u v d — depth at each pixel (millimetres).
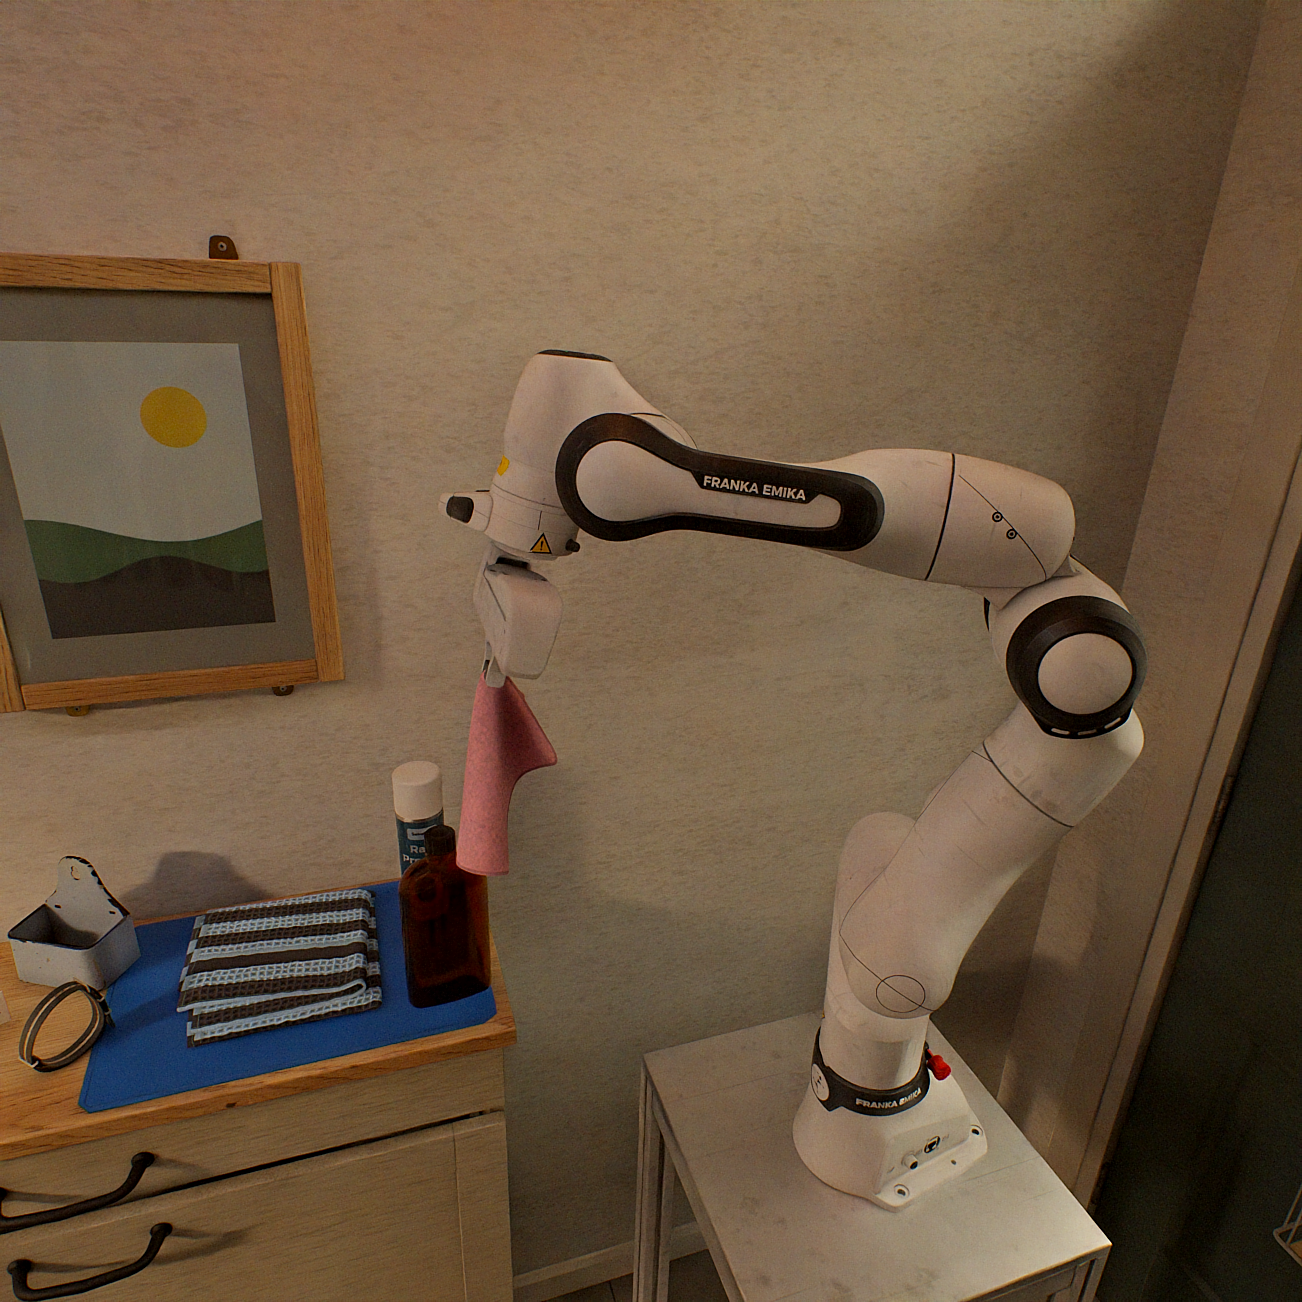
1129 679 707
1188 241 1279
